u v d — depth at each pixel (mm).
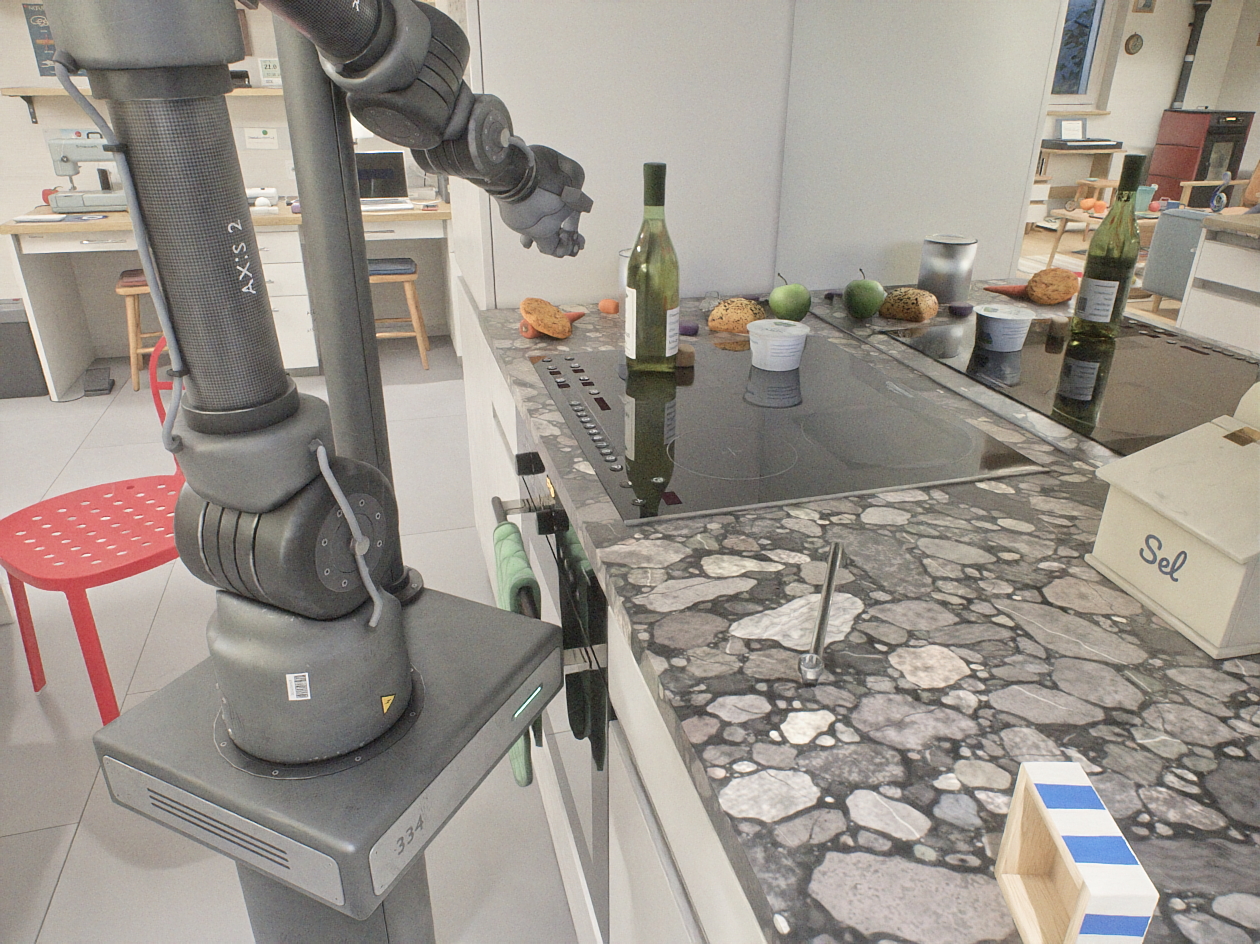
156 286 561
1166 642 715
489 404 1793
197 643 2199
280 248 3775
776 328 1339
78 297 4156
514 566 1187
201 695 787
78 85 3852
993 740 608
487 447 1934
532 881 1566
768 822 540
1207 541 679
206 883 1556
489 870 1587
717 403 1205
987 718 629
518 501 1388
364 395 834
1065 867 477
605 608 902
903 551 846
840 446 1071
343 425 842
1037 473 1012
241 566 643
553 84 1542
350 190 764
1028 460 1038
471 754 764
